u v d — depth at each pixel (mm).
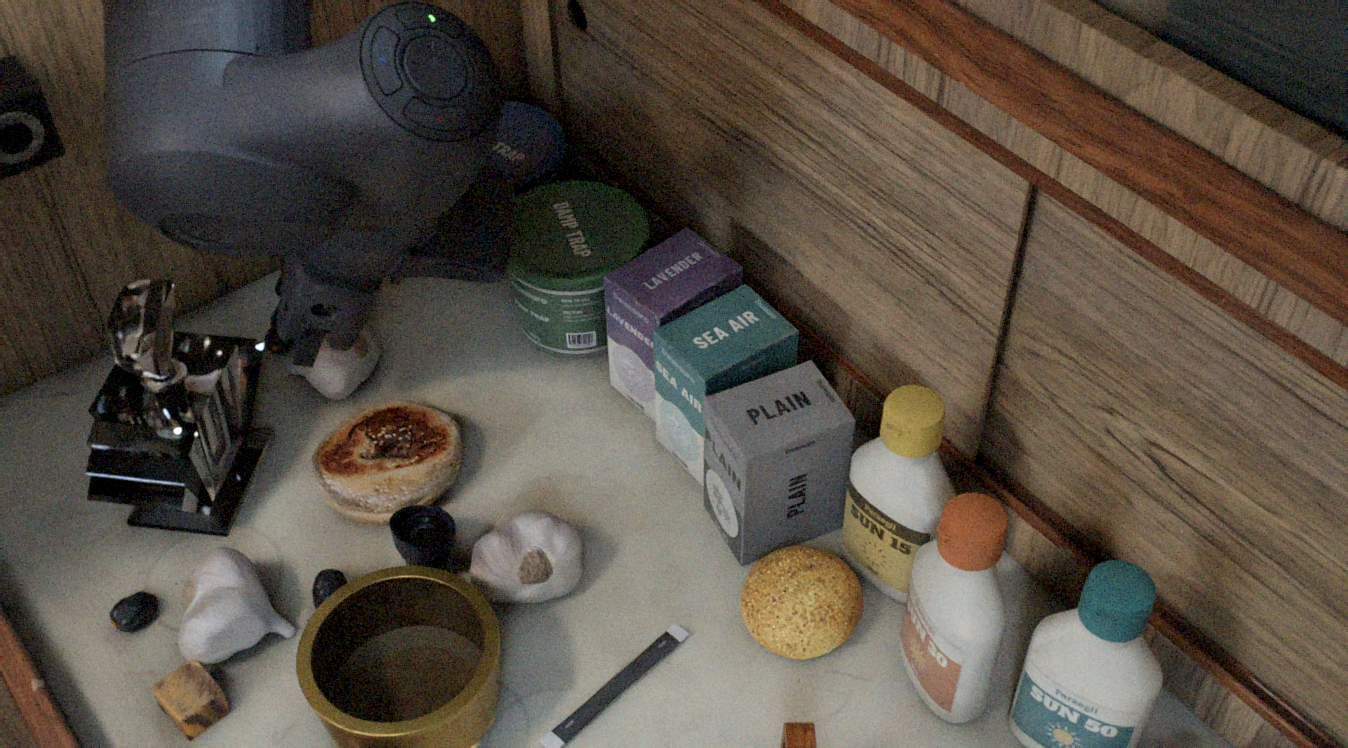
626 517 949
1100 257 754
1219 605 805
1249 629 794
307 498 963
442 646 872
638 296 941
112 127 665
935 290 865
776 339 912
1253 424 721
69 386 1037
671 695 857
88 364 1052
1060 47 687
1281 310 653
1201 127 642
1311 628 755
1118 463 819
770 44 885
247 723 848
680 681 863
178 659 879
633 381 998
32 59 904
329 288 827
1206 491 771
